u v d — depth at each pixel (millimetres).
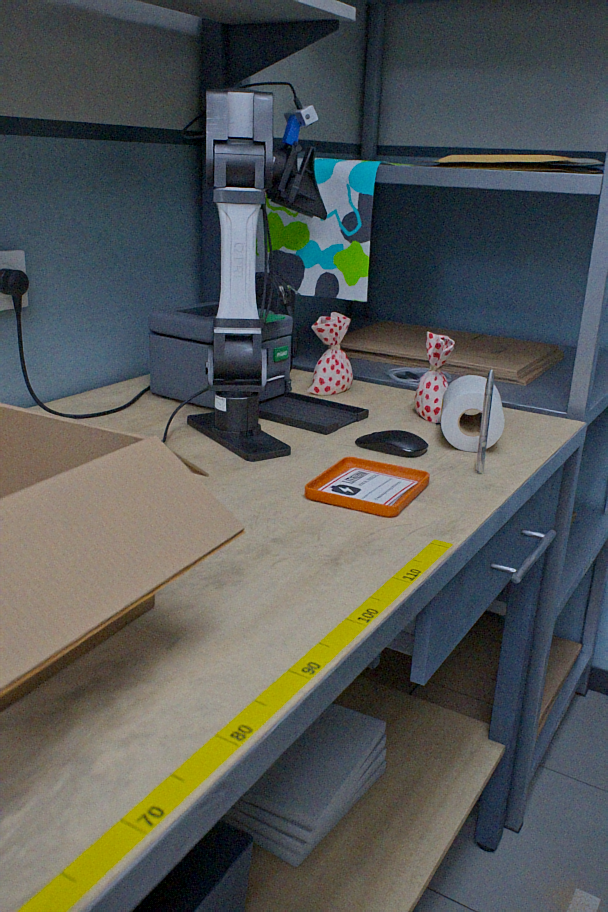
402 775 1458
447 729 1581
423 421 1324
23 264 1236
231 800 565
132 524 607
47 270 1299
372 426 1288
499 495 1038
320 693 656
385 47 1988
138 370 1529
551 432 1296
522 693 1528
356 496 995
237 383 1194
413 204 2057
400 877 1249
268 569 827
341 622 737
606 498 2006
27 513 559
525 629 1457
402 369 1649
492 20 1848
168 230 1520
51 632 506
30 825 502
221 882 989
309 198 1424
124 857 482
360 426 1286
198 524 647
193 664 668
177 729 592
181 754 567
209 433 1202
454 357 1650
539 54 1818
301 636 713
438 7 1900
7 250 1215
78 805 519
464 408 1171
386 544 892
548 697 1861
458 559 898
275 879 1237
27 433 762
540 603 1522
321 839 1309
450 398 1186
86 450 732
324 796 1290
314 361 1688
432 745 1536
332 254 1539
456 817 1369
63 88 1253
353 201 1485
